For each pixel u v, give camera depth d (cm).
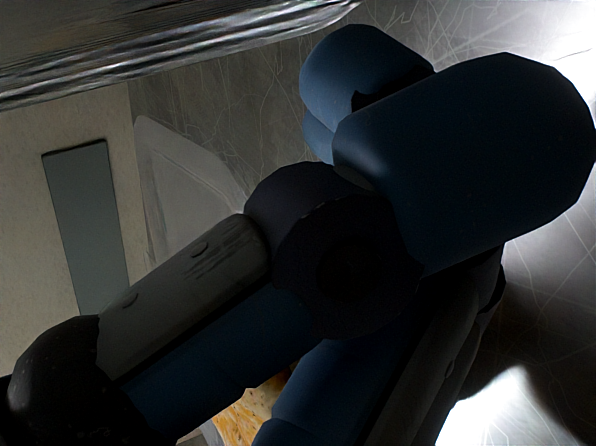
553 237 12.3
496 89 5.2
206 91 27.0
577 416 13.2
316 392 6.4
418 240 5.2
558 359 13.2
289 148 21.3
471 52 12.9
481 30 12.5
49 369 5.7
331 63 8.8
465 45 12.9
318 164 6.3
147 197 43.3
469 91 5.2
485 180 5.1
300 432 6.2
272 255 5.4
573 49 10.9
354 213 5.2
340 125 5.9
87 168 92.4
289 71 19.8
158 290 5.9
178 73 29.7
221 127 26.6
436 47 13.7
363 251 5.3
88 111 87.9
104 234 100.9
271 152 22.7
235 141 25.6
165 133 34.6
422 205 5.1
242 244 5.6
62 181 92.1
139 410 5.7
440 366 6.5
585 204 11.5
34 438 5.7
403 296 5.5
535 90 5.1
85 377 5.6
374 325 5.6
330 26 17.1
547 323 13.1
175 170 34.9
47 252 99.5
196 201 33.0
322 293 5.5
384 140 5.2
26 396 5.8
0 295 101.0
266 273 5.4
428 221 5.1
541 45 11.4
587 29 10.6
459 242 5.3
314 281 5.4
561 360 13.1
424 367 6.3
